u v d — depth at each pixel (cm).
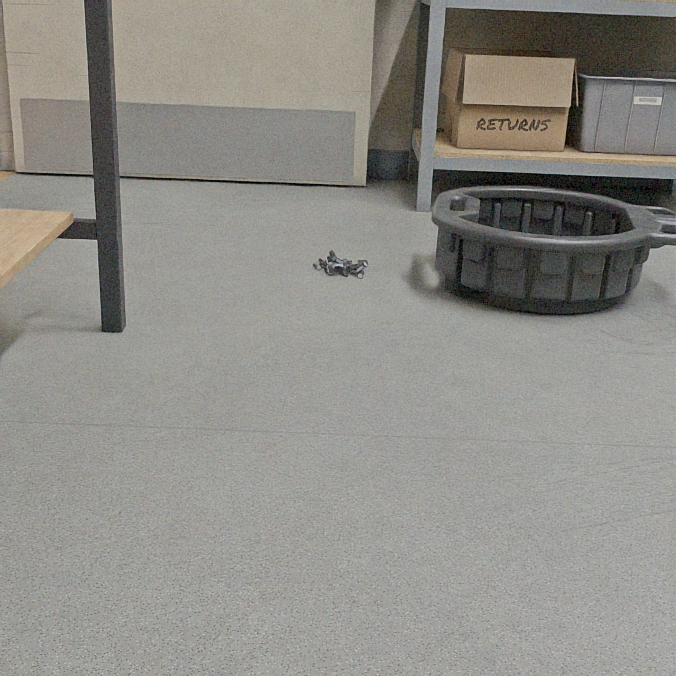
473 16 272.2
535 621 92.5
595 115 248.5
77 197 250.7
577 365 154.6
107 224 153.3
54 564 98.1
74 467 117.0
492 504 112.7
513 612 93.6
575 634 90.9
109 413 131.4
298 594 95.0
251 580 96.9
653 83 244.9
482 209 206.6
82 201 246.8
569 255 169.9
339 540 104.3
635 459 124.8
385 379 146.2
